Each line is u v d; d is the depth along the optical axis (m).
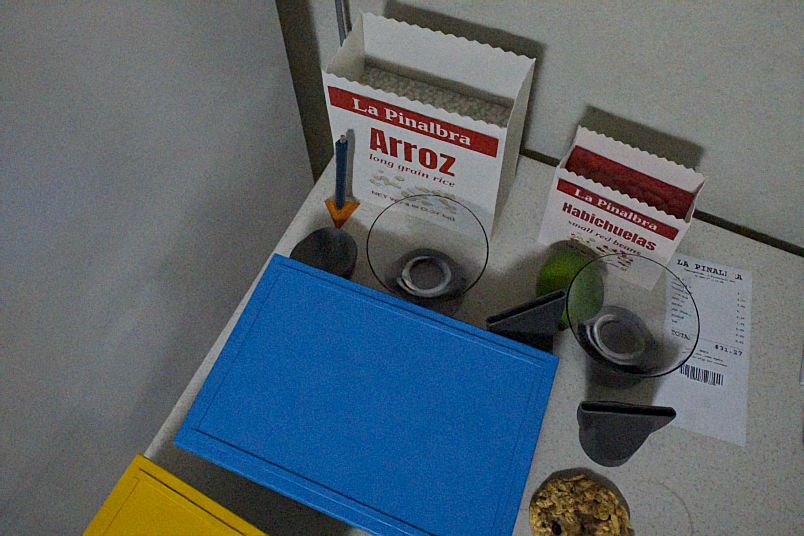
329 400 0.593
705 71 0.654
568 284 0.664
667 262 0.668
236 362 0.614
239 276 0.859
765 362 0.680
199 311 0.795
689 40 0.637
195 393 0.679
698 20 0.617
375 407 0.589
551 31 0.701
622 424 0.586
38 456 0.611
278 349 0.619
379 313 0.635
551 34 0.704
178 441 0.578
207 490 0.630
